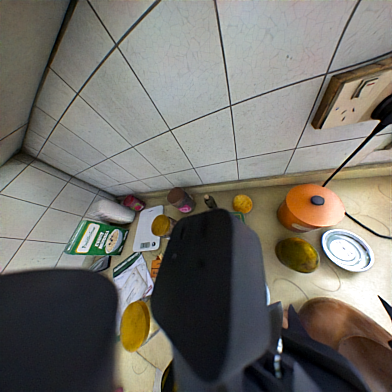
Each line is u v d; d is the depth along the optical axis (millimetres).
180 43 132
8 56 105
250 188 419
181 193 393
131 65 157
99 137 295
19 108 189
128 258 491
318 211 210
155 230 351
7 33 91
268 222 337
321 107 166
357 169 262
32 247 395
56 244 462
